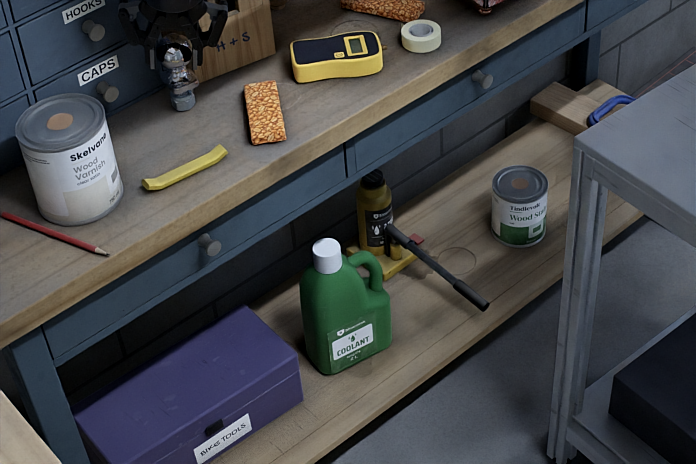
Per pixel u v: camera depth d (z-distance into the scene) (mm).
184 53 1479
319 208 2274
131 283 1429
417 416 2218
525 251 2239
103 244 1362
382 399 1998
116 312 1436
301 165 1493
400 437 2184
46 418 1437
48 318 1324
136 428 1832
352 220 2364
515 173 2232
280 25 1682
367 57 1555
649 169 1552
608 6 1851
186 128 1516
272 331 1968
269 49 1619
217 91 1572
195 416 1843
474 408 2222
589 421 1991
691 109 1642
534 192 2190
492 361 2305
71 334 1401
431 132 1695
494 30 1636
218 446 1912
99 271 1343
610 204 2321
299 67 1551
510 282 2181
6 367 1917
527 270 2201
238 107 1542
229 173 1442
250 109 1510
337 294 1927
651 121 1628
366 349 2045
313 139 1484
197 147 1485
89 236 1374
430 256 2247
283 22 1687
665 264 2467
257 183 1453
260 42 1604
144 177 1448
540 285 2170
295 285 2214
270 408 1953
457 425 2195
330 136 1503
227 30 1563
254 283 2252
